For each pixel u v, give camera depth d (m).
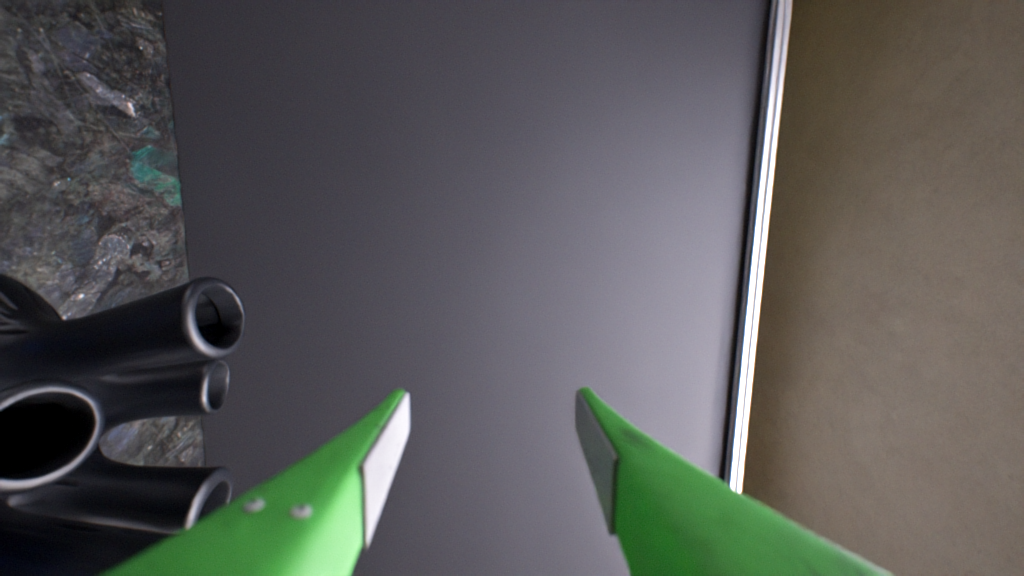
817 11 1.742
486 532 0.691
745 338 0.661
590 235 0.636
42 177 0.404
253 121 0.571
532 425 0.671
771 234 2.004
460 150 0.601
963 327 1.188
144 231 0.518
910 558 1.333
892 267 1.398
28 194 0.392
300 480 0.079
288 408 0.632
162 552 0.061
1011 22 1.093
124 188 0.490
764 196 0.635
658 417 0.689
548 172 0.617
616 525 0.093
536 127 0.606
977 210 1.158
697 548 0.063
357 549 0.086
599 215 0.632
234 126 0.570
